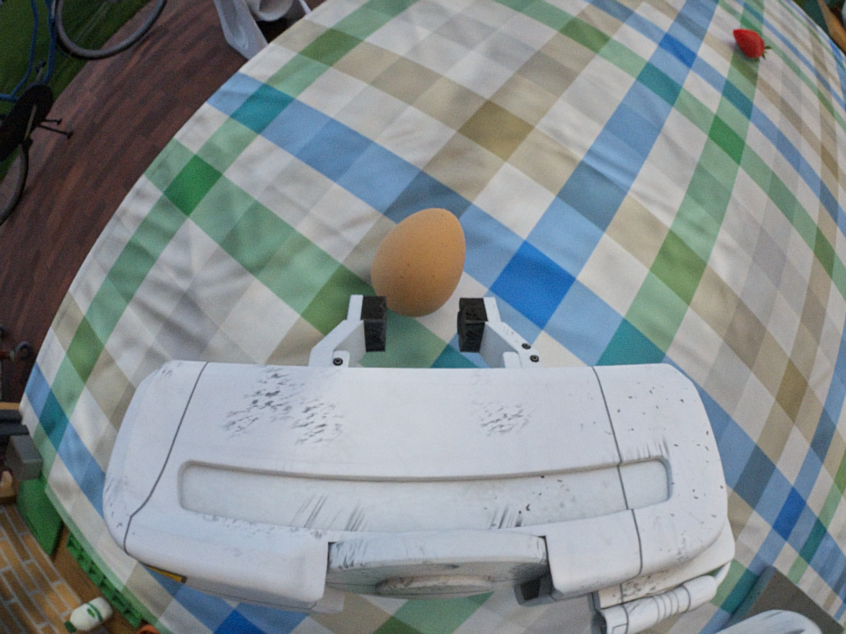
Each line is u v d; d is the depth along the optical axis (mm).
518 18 254
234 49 1269
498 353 155
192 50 1290
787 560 175
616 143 232
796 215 222
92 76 1336
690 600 76
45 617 511
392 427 110
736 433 198
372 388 119
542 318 215
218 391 114
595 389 121
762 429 197
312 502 94
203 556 69
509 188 228
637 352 210
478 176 230
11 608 412
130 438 93
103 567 193
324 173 233
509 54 247
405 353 214
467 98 240
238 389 116
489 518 93
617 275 218
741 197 225
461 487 100
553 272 219
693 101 240
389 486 99
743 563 180
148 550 67
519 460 103
